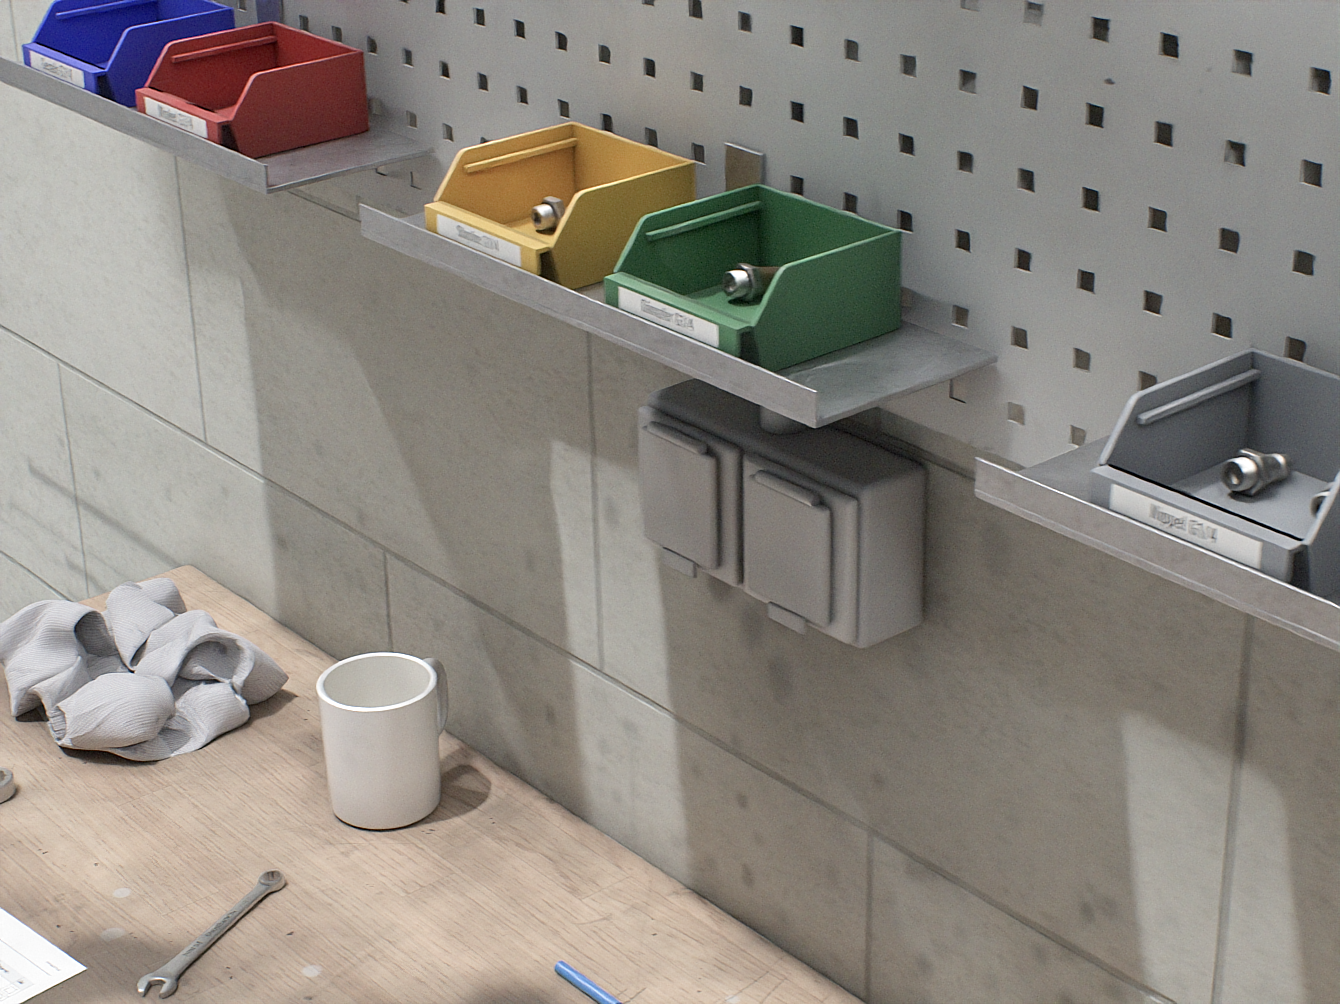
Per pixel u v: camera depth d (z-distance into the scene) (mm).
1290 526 980
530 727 1705
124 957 1548
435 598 1755
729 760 1532
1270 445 1034
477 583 1705
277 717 1816
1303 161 1001
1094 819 1291
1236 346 1054
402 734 1644
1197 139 1038
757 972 1520
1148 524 963
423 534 1743
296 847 1657
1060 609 1265
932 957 1431
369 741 1640
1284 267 1022
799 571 1321
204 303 1899
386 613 1817
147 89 1512
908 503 1309
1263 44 998
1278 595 916
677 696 1556
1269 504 998
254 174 1420
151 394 2018
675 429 1381
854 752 1432
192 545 2040
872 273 1169
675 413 1391
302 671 1878
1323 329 1016
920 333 1188
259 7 1593
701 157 1384
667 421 1387
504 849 1650
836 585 1310
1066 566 1253
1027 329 1147
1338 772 1153
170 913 1590
